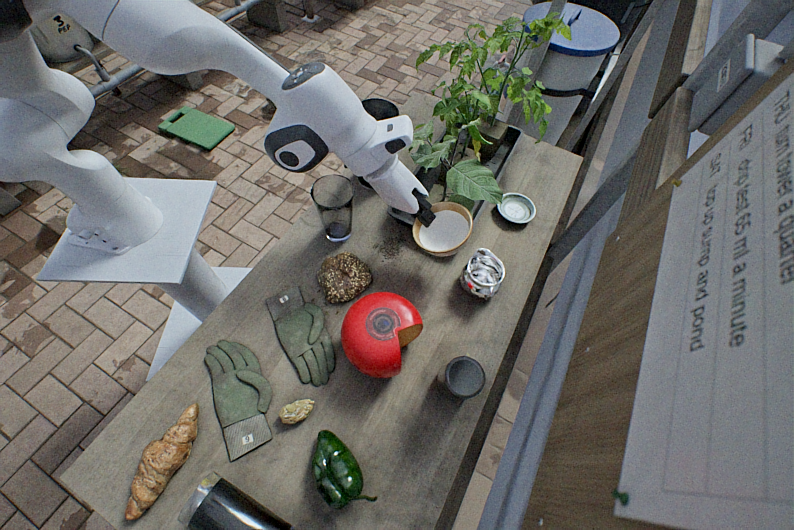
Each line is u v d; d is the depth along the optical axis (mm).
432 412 642
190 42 469
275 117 546
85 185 753
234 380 642
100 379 1431
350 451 574
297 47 2772
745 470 192
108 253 905
